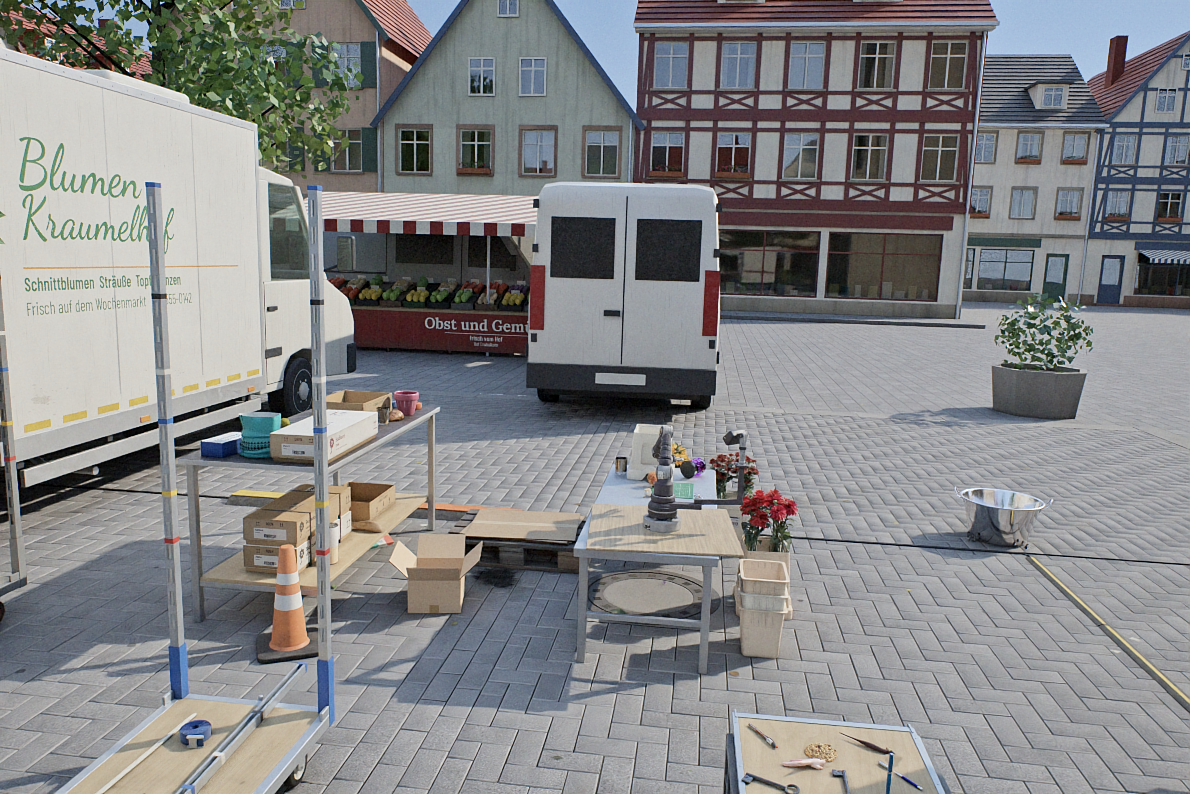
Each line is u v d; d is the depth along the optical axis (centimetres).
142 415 588.2
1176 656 391.0
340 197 1511.6
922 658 381.5
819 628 409.8
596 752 301.7
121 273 560.5
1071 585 475.4
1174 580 488.3
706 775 290.0
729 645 388.8
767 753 244.8
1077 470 750.2
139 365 583.0
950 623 420.9
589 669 362.2
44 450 501.6
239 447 389.7
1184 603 454.3
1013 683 360.9
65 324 513.6
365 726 313.9
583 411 965.8
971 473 728.0
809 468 729.2
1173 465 781.1
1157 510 631.1
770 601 370.9
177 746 262.6
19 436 483.2
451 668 360.3
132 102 562.6
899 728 259.5
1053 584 475.5
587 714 326.6
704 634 358.4
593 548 354.7
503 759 296.0
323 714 278.6
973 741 315.7
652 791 280.5
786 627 409.9
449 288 1493.4
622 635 395.9
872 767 239.5
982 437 884.4
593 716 325.3
